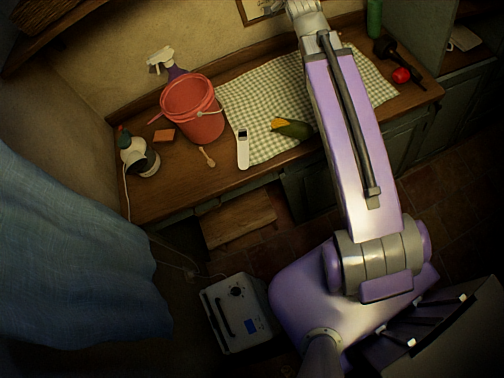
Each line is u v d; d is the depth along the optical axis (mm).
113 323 386
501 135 1594
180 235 1462
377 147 446
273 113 1024
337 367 243
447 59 954
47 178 385
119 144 904
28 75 702
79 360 507
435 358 285
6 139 554
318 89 480
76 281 357
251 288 1185
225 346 1104
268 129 999
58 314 296
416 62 981
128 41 924
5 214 266
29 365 370
